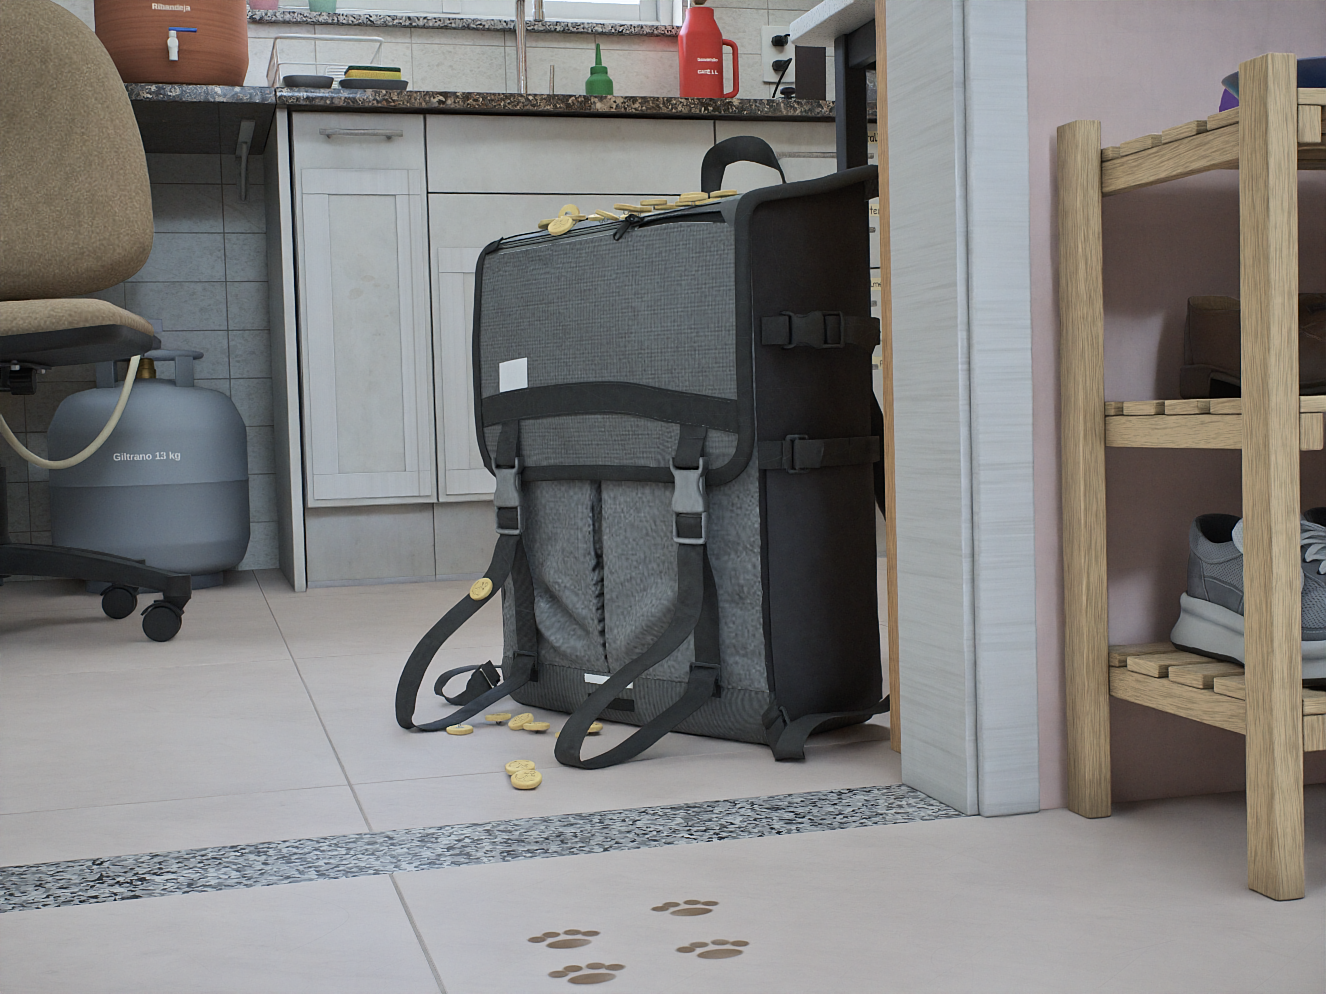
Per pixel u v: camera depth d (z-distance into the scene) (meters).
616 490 1.608
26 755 1.585
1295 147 0.999
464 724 1.679
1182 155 1.114
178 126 3.170
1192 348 1.216
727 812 1.278
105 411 3.062
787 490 1.503
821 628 1.515
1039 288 1.244
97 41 2.696
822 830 1.216
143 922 1.038
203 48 2.935
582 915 1.025
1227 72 1.278
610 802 1.322
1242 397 1.027
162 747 1.604
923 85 1.269
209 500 3.118
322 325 3.044
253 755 1.552
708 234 1.500
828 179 1.538
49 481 3.151
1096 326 1.213
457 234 3.106
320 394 3.048
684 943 0.965
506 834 1.229
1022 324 1.230
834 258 1.565
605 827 1.242
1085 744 1.226
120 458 3.048
